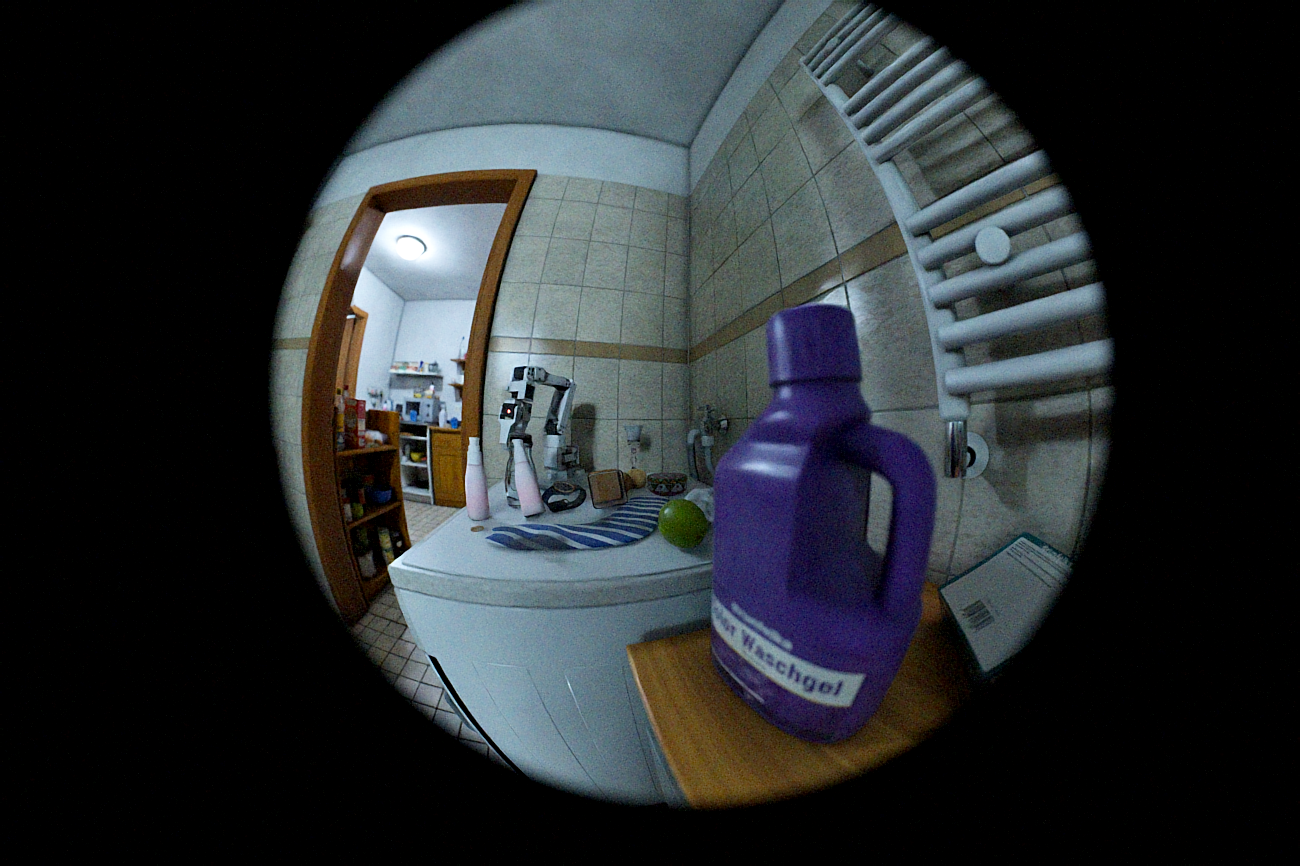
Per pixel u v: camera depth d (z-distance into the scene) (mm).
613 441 851
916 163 209
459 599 148
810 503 112
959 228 184
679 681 131
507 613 166
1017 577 73
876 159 200
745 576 128
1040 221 64
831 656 74
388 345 2002
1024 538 96
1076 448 72
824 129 345
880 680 60
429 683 250
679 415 947
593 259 890
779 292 523
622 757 147
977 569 118
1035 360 90
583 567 236
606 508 447
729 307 717
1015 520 121
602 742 149
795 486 111
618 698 181
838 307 129
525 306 783
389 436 970
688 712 99
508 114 711
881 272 302
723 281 754
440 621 131
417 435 2022
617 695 182
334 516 378
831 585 103
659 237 1004
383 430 953
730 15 372
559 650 176
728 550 146
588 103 789
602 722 162
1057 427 96
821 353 126
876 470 106
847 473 130
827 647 77
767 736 72
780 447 132
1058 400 96
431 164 609
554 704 151
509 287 764
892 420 292
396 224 1079
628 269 938
